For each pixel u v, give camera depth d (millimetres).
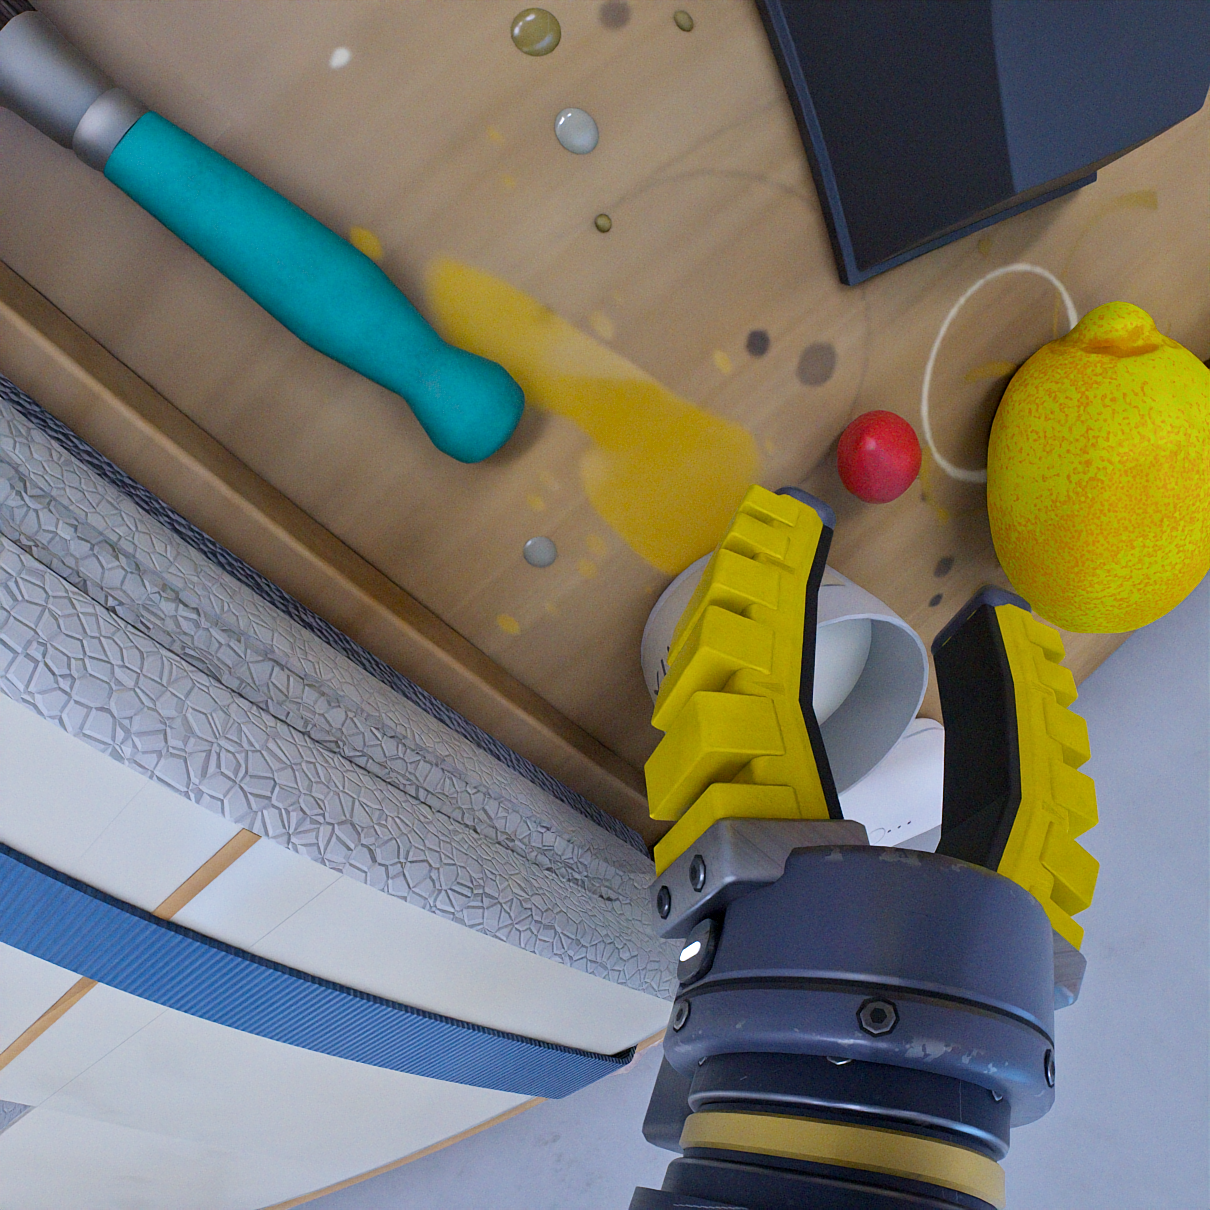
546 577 180
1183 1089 182
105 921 92
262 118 108
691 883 83
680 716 98
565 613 188
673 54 118
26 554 79
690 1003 76
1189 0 93
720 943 78
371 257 128
